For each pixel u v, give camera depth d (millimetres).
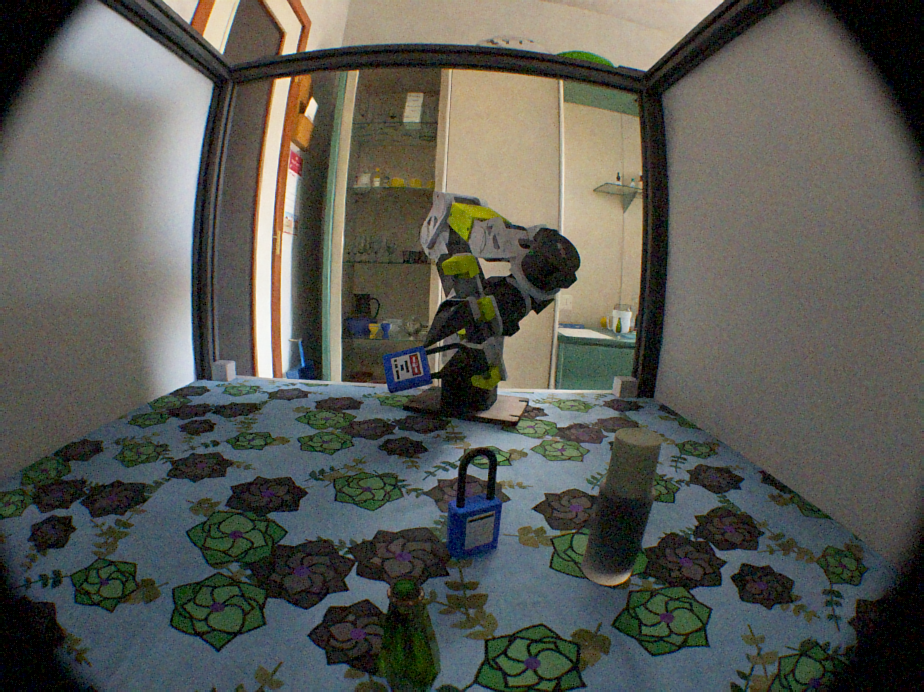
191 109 549
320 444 476
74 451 329
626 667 164
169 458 377
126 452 365
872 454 219
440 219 638
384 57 606
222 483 350
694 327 596
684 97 547
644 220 698
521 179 1688
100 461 328
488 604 230
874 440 219
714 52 419
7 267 227
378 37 1901
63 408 338
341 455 451
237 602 201
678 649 169
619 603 222
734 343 486
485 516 283
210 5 639
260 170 1281
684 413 614
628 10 1773
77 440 357
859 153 213
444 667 175
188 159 586
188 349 672
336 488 375
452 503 285
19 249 243
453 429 557
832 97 225
